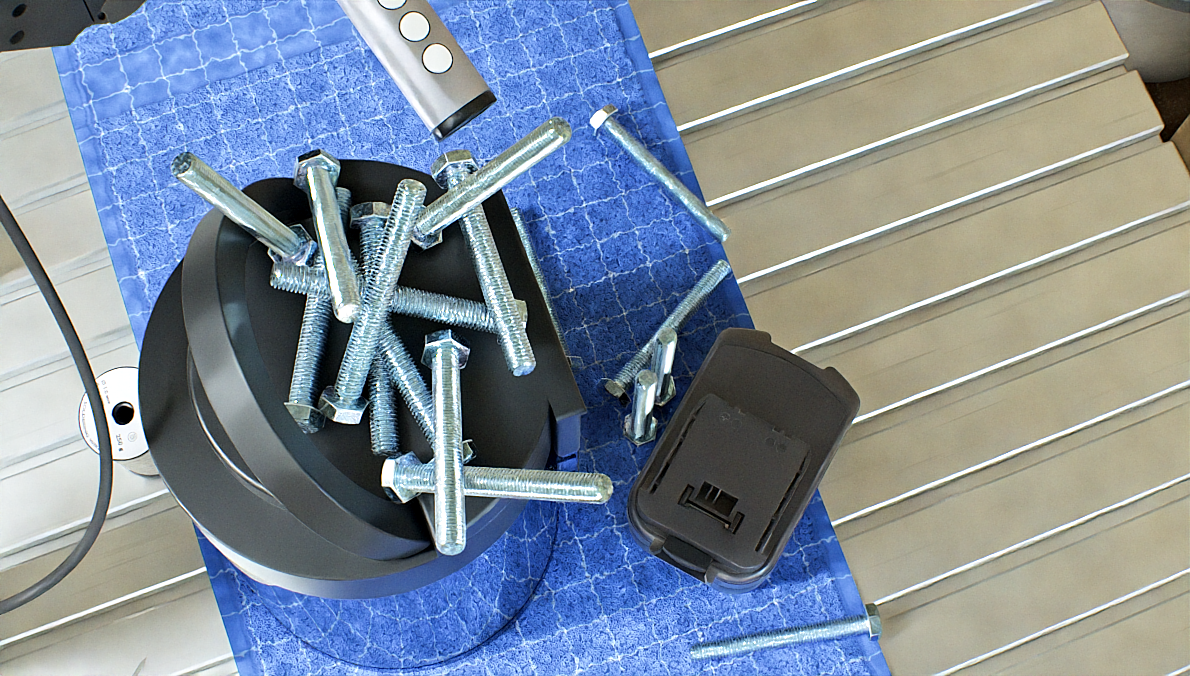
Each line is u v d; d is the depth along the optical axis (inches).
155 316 30.01
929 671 38.35
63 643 38.28
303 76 41.67
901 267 40.76
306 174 29.38
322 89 41.59
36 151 41.28
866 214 41.08
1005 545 39.10
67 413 39.64
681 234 40.74
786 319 40.40
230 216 27.36
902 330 40.39
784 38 42.22
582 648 38.27
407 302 28.23
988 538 39.13
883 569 38.93
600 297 40.33
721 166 41.35
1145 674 38.37
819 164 41.43
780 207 41.10
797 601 38.58
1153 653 38.49
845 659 38.26
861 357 40.19
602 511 39.06
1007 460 40.09
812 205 41.13
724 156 41.42
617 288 40.39
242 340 27.03
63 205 40.93
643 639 38.33
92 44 41.85
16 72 41.80
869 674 38.18
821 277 40.67
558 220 40.80
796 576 38.73
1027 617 38.68
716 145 41.48
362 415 28.50
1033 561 39.01
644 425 38.43
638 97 41.62
